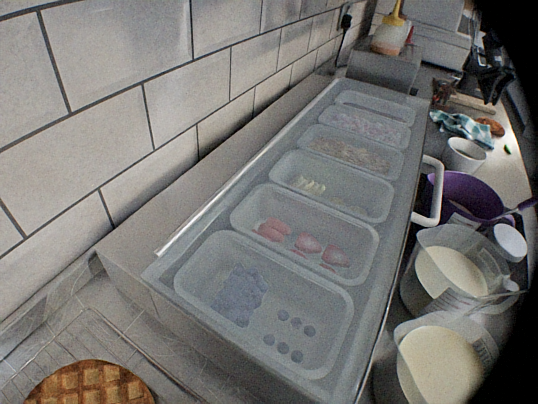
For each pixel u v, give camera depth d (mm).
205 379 293
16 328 298
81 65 264
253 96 604
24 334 312
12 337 297
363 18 1195
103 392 250
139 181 408
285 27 596
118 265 293
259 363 224
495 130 695
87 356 306
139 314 346
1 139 230
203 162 426
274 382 226
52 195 297
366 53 661
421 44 1097
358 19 1124
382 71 663
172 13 328
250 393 282
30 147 256
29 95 234
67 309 348
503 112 825
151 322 339
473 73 813
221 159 432
